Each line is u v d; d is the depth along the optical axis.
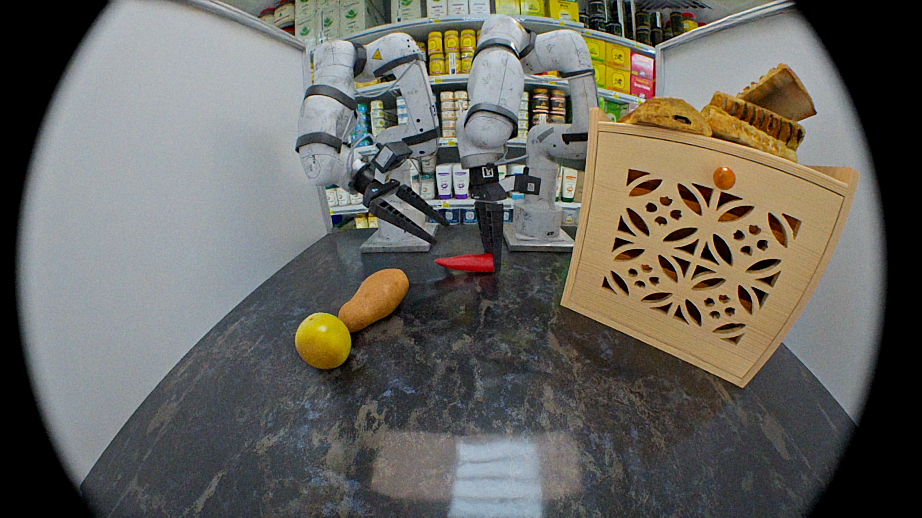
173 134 0.184
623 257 0.259
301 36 0.742
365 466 0.154
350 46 0.292
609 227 0.251
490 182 0.369
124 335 0.130
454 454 0.167
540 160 0.476
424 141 0.429
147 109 0.124
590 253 0.283
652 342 0.245
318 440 0.170
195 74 0.181
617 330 0.283
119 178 0.114
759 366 0.125
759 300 0.138
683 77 0.319
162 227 0.199
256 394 0.203
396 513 0.120
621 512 0.097
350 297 0.390
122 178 0.118
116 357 0.111
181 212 0.232
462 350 0.280
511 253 0.525
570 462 0.147
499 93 0.268
